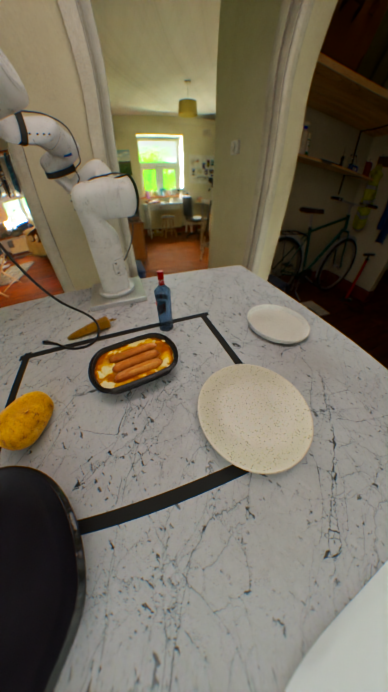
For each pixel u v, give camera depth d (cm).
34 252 336.8
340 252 222.6
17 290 245.1
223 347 43.5
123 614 13.6
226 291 64.4
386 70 85.2
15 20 34.8
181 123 331.3
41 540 17.0
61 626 10.9
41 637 11.1
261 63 63.3
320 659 11.0
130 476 24.5
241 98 83.1
